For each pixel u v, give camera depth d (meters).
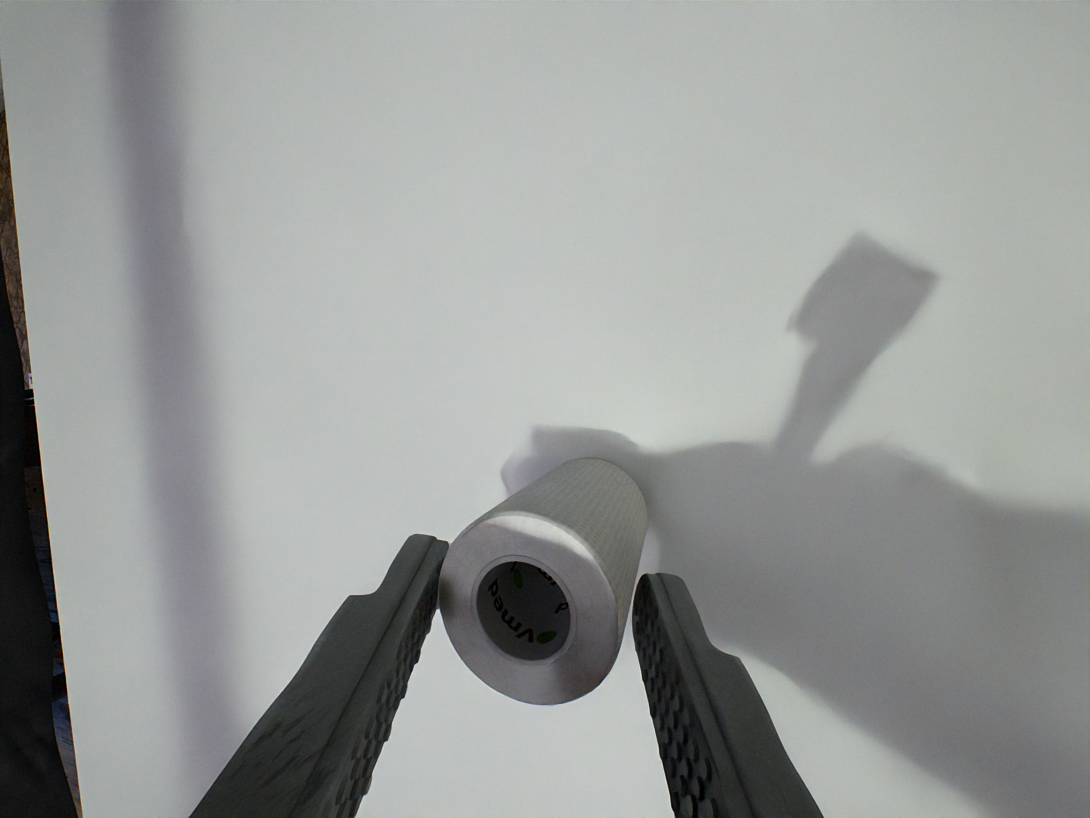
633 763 0.158
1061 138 0.109
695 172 0.140
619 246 0.150
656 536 0.151
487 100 0.164
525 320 0.164
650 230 0.146
